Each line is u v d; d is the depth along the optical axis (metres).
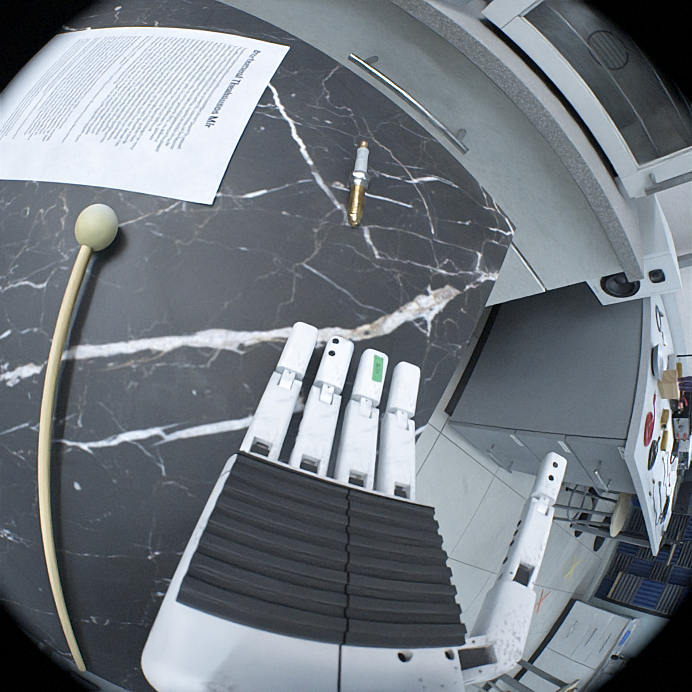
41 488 0.110
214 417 0.171
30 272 0.127
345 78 0.230
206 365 0.172
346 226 0.214
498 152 0.340
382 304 0.219
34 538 0.108
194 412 0.166
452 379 1.267
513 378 1.004
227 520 0.070
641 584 1.385
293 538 0.074
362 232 0.219
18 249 0.122
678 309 0.708
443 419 1.233
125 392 0.151
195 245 0.173
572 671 1.102
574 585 1.807
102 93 0.142
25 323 0.125
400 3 0.196
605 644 1.085
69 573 0.115
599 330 0.771
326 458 0.123
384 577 0.071
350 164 0.221
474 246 0.264
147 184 0.161
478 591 1.282
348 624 0.053
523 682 1.357
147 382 0.157
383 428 0.155
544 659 1.432
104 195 0.149
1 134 0.100
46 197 0.130
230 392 0.176
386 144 0.237
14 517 0.104
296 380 0.151
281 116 0.202
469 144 0.356
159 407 0.159
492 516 1.327
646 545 1.039
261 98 0.196
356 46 0.294
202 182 0.175
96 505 0.134
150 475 0.152
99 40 0.131
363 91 0.236
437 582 0.073
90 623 0.110
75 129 0.135
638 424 0.500
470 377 1.214
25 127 0.112
